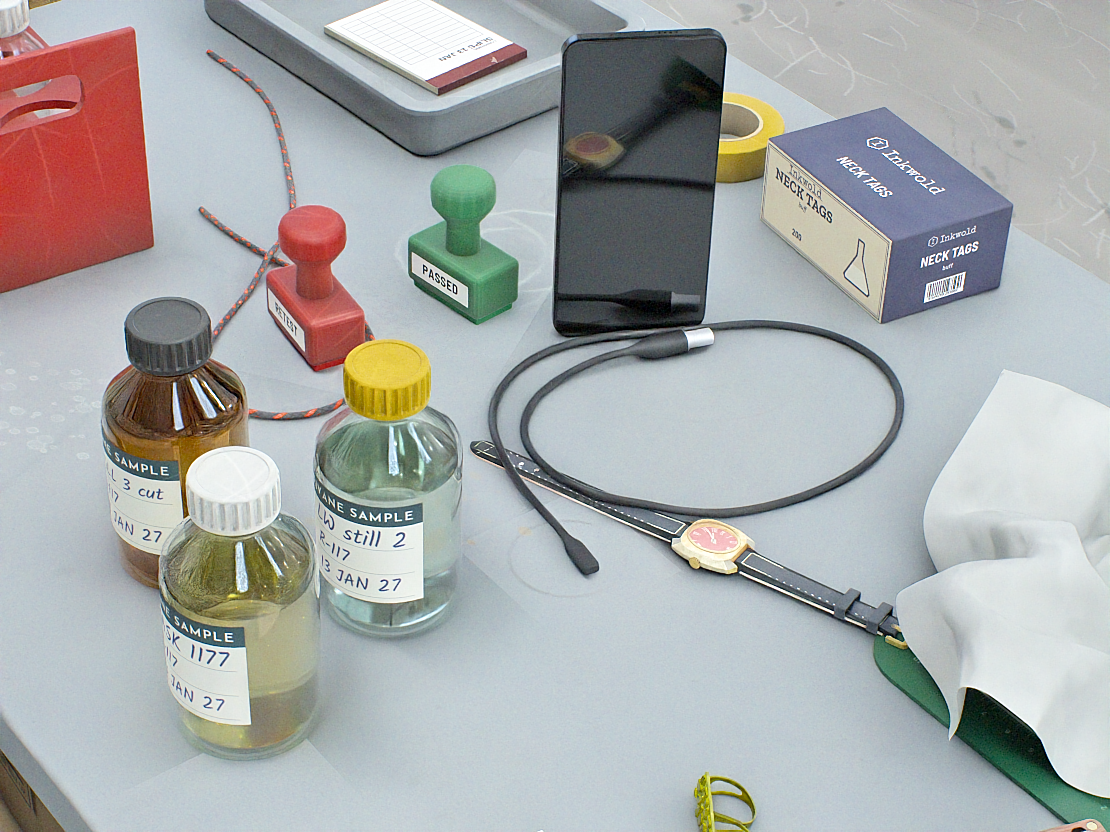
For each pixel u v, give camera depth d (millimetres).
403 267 1180
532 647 957
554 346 1121
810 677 948
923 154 1188
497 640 960
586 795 892
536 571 995
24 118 1278
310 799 886
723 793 893
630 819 882
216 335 1123
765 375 1115
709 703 934
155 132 1280
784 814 887
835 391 1106
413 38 1355
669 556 1006
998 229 1156
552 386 1097
